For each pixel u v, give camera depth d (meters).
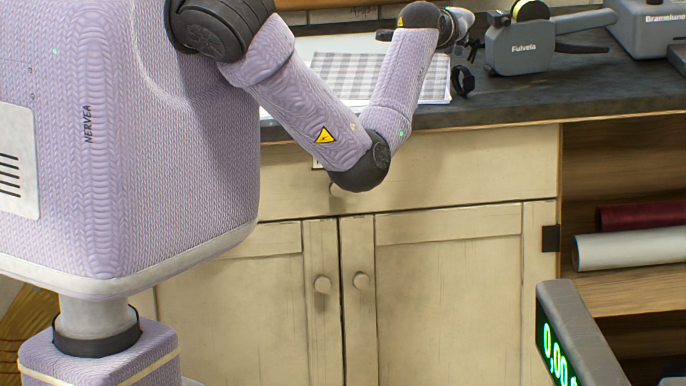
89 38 2.039
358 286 2.791
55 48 2.061
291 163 2.722
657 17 2.847
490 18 2.799
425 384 2.925
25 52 2.093
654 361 3.501
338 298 2.830
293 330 2.852
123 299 2.410
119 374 2.366
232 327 2.836
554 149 2.768
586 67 2.862
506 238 2.831
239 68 2.133
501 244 2.834
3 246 2.227
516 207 2.803
